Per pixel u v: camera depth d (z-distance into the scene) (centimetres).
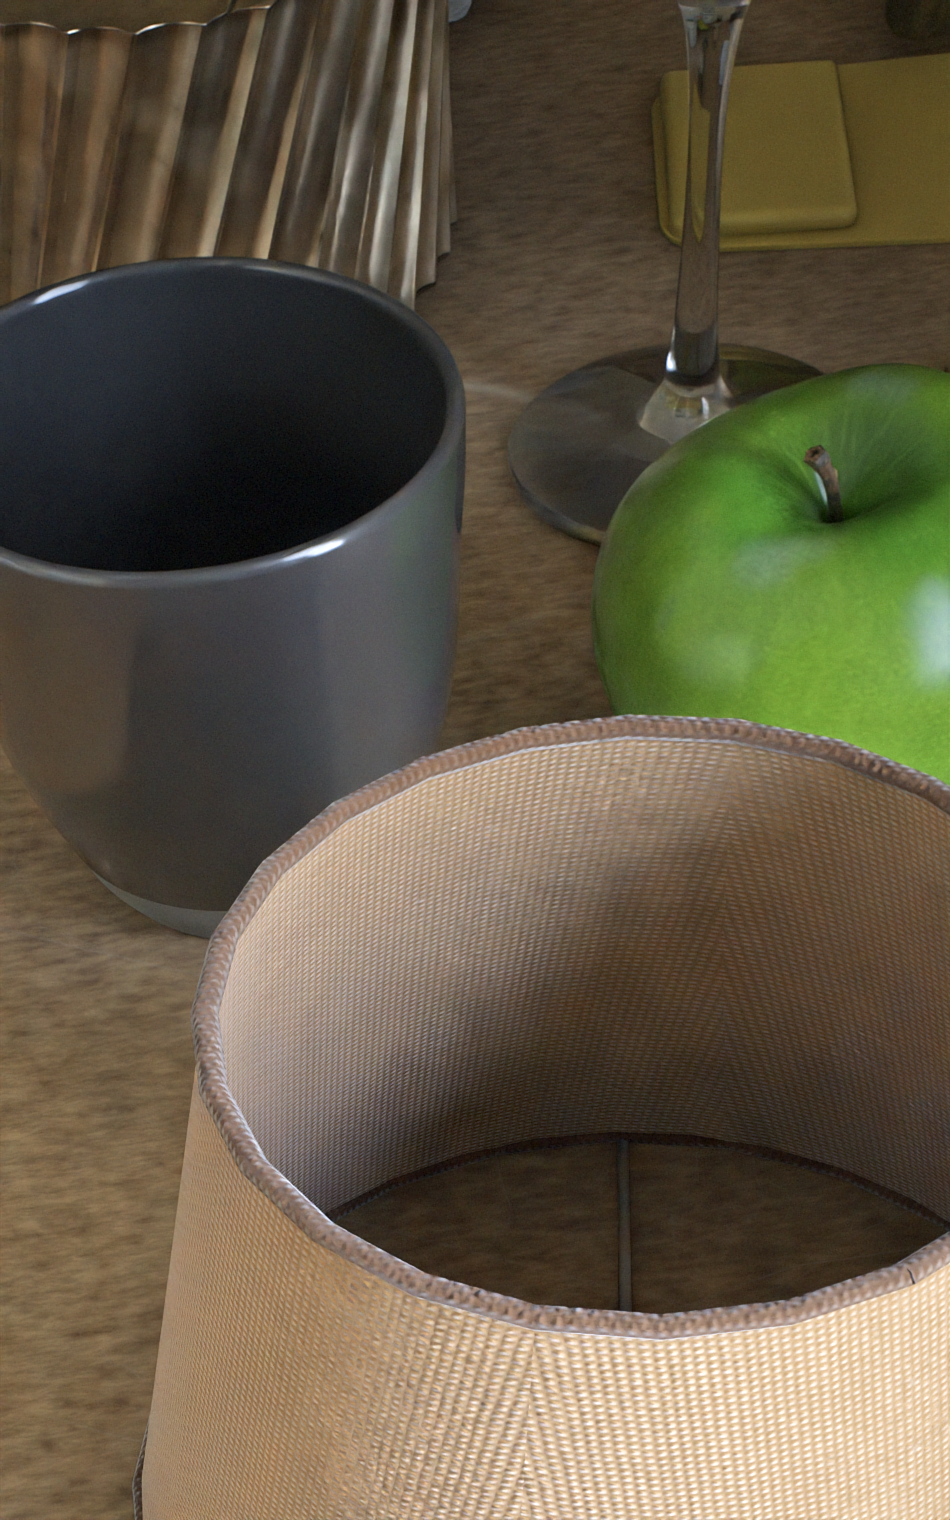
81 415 43.5
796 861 34.4
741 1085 40.6
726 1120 41.9
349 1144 40.5
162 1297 41.9
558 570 52.1
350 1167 41.2
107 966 46.4
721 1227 41.9
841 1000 37.2
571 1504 29.1
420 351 40.7
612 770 33.3
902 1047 37.4
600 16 64.2
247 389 43.6
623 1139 42.8
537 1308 27.0
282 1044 35.7
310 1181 40.6
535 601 51.6
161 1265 42.2
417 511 38.5
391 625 39.7
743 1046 39.5
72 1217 43.0
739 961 37.2
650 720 32.4
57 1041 45.4
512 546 52.6
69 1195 43.3
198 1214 31.2
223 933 30.7
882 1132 40.1
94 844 43.5
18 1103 44.6
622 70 62.7
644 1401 27.8
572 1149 43.1
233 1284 30.4
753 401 43.7
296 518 45.3
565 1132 42.7
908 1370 28.2
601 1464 28.6
